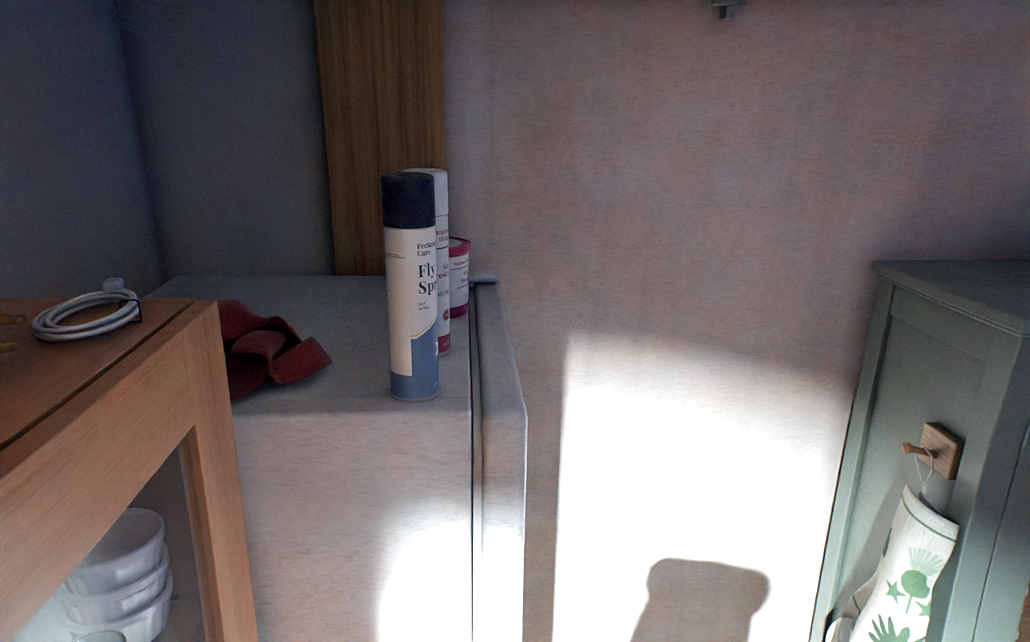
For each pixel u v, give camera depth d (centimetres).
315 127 127.1
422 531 80.6
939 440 122.1
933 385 125.8
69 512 42.7
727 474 156.7
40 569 40.3
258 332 82.6
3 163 90.6
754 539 162.9
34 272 95.6
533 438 151.1
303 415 75.0
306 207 131.8
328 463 76.9
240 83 124.0
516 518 80.7
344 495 78.4
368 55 119.9
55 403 44.9
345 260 131.5
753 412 151.8
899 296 133.7
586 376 146.8
